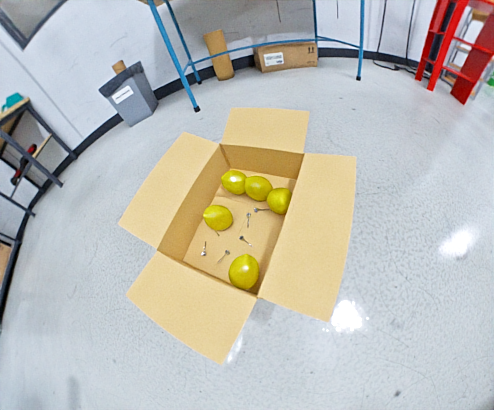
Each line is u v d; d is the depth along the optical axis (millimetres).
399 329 223
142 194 336
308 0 596
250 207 434
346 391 186
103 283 401
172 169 374
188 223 389
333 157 319
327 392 196
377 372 189
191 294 246
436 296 223
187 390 232
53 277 460
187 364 268
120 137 933
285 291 226
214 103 798
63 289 414
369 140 480
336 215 255
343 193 269
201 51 899
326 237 244
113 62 691
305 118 357
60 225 647
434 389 106
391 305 255
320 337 263
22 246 826
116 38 544
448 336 159
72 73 554
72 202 716
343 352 236
